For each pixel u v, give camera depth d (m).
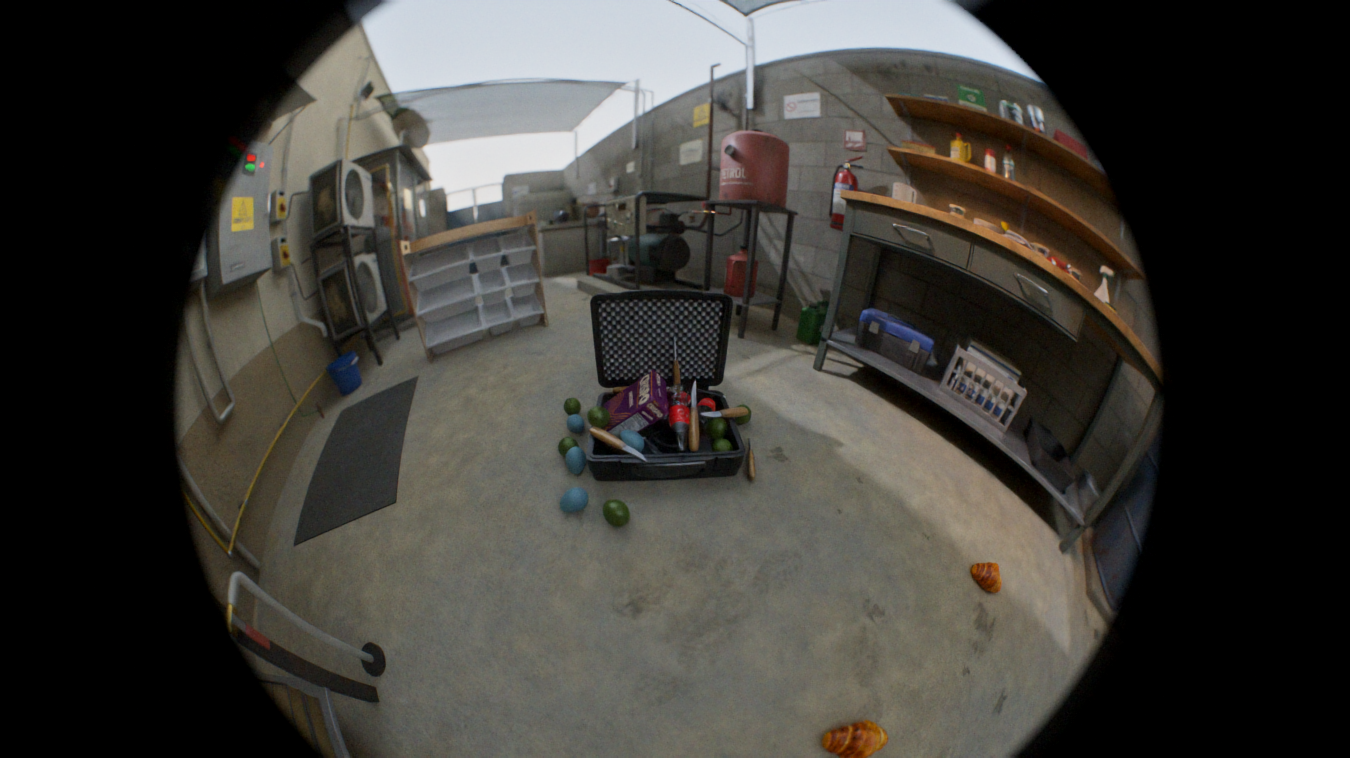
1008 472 0.664
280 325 0.467
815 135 1.147
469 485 0.690
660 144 2.292
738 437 0.775
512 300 1.756
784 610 0.460
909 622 0.365
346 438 0.754
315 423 0.801
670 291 0.768
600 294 0.757
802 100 1.030
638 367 0.917
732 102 1.427
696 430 0.744
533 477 0.743
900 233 0.731
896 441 0.888
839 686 0.297
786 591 0.496
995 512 0.530
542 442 0.863
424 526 0.549
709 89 1.373
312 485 0.499
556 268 3.500
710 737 0.252
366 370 1.328
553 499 0.688
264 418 0.346
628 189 3.087
